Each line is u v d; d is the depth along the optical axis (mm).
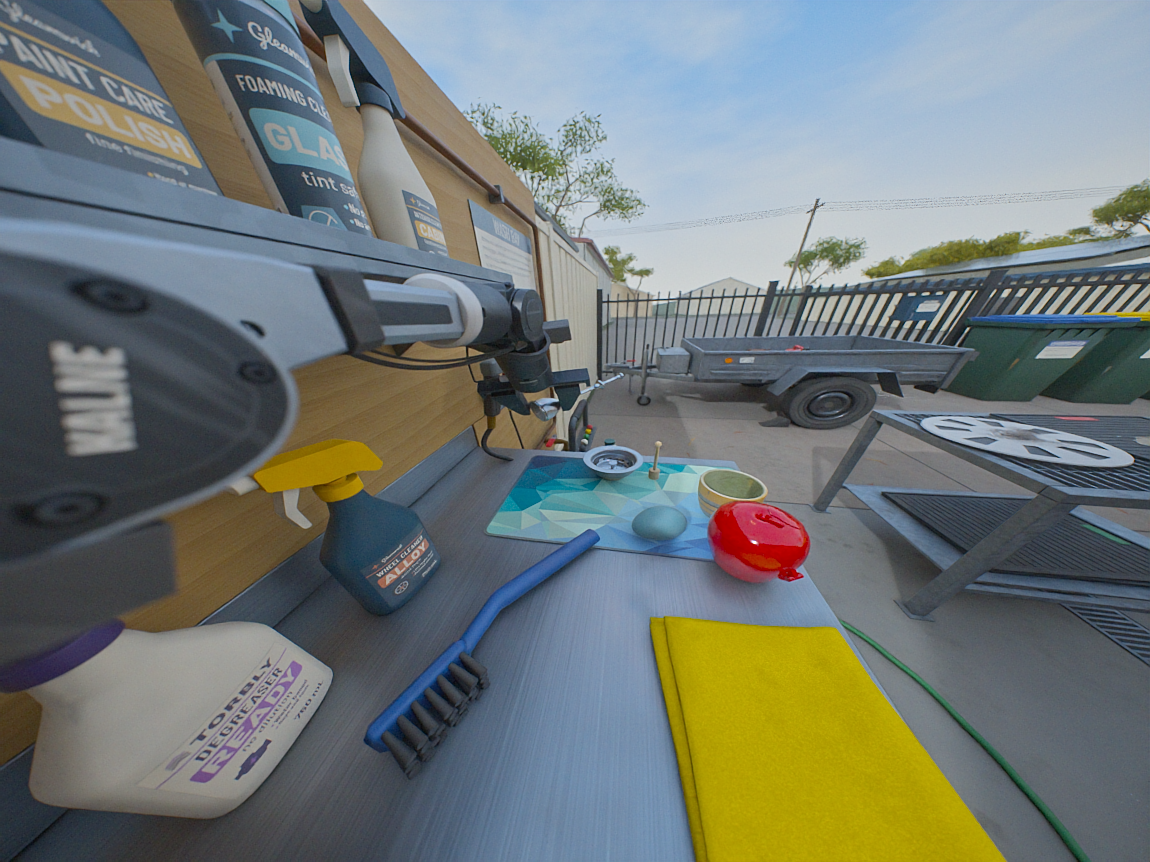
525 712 244
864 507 1502
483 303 191
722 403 3154
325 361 351
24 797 186
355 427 396
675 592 341
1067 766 659
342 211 241
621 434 2470
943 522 1102
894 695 787
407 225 325
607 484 552
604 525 448
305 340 94
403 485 492
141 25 210
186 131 167
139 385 53
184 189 121
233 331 65
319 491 255
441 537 438
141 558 55
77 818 199
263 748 208
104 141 139
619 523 451
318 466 243
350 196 244
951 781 644
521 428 1028
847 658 257
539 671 271
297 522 239
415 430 509
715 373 2511
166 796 167
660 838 184
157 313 55
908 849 172
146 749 156
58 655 136
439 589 355
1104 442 861
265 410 72
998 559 789
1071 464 747
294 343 91
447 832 189
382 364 191
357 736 233
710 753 208
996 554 781
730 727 223
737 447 2176
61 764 142
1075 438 868
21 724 183
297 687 232
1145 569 889
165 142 157
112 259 59
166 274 66
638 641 293
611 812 194
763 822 182
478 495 536
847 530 1356
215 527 265
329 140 225
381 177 300
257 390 70
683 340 3348
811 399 2302
